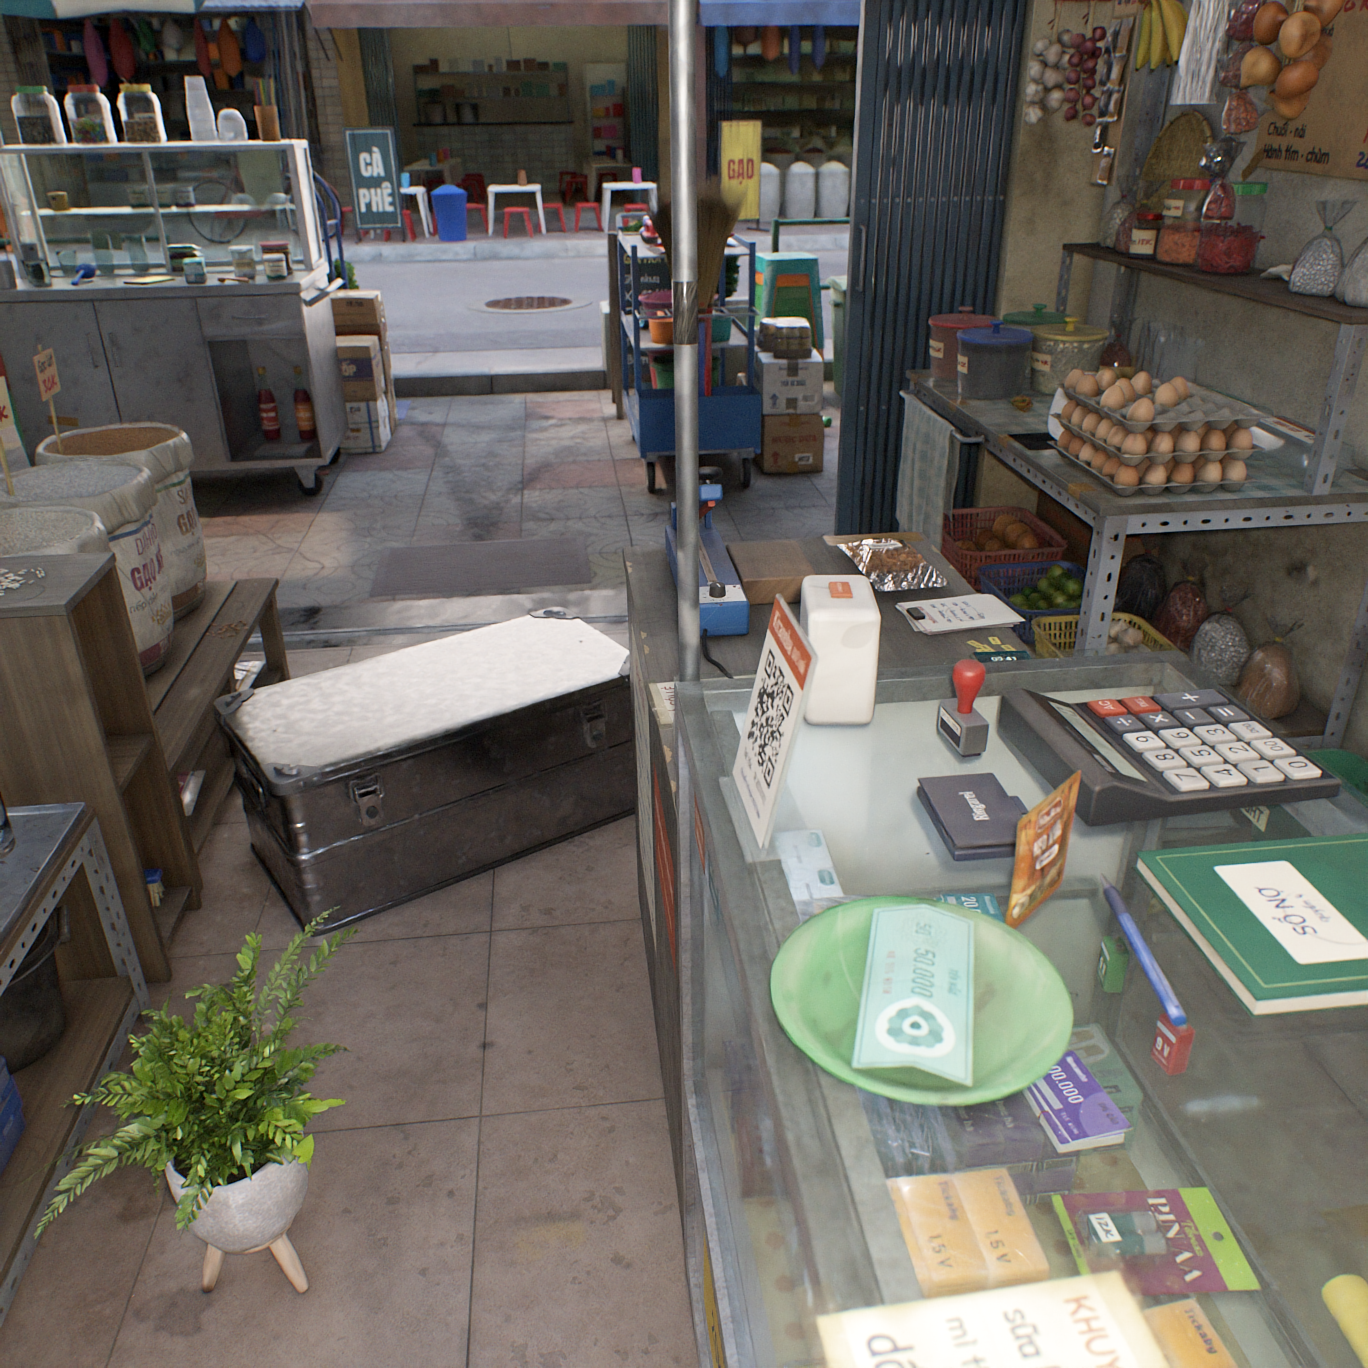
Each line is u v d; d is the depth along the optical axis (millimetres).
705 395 4543
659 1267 1533
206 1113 1362
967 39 2873
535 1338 1447
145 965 2032
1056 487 2144
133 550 2354
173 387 4360
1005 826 807
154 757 2080
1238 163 2442
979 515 3411
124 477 2436
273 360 4931
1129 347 2952
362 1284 1517
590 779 2417
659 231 4202
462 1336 1451
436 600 3644
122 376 4322
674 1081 1480
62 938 1745
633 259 4313
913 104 2927
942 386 2781
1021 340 2573
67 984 1933
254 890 2293
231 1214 1385
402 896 2244
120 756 1983
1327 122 2153
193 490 4759
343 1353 1433
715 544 1695
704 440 4485
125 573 2349
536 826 2378
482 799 2262
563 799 2394
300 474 4610
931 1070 593
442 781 2199
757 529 4218
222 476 4938
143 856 2170
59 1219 1613
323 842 2095
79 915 1969
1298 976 667
